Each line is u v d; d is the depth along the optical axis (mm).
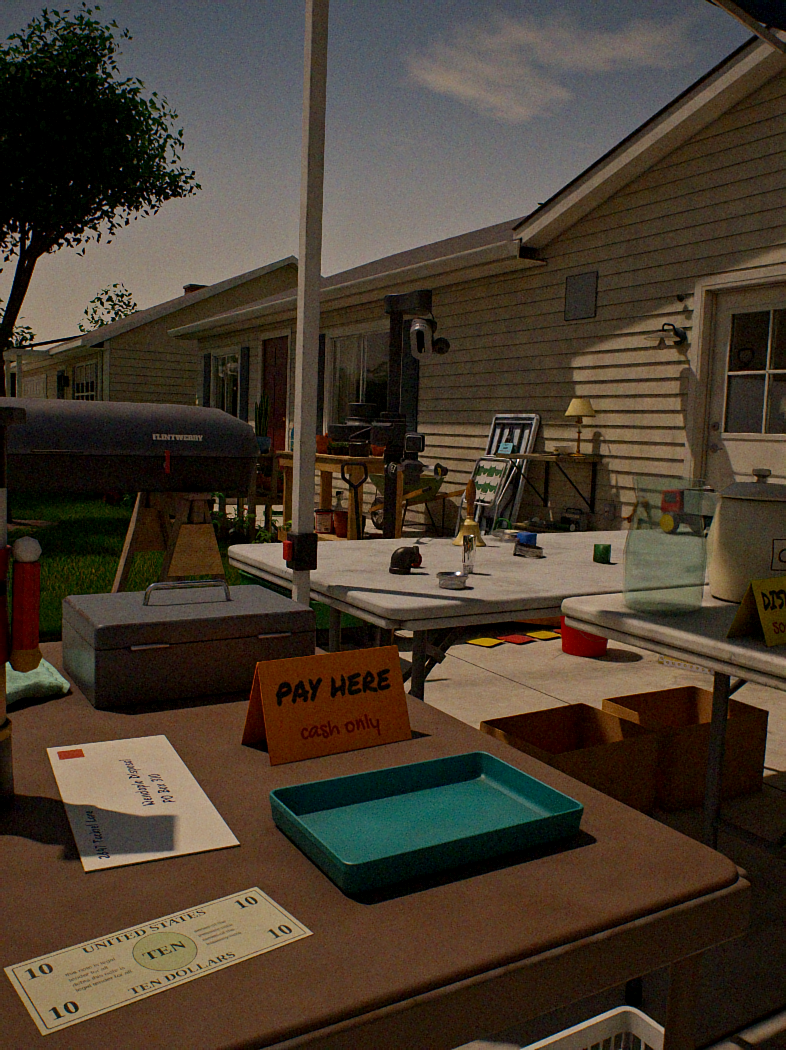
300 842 616
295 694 803
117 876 576
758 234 5684
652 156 6305
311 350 1499
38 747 798
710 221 5995
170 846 616
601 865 615
